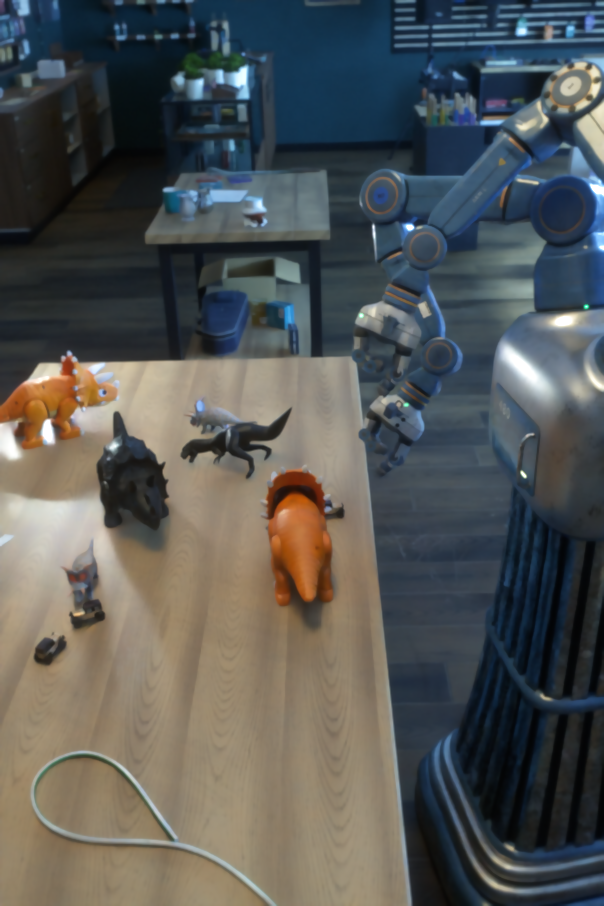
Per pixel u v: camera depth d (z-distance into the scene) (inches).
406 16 338.29
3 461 77.40
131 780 46.75
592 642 61.59
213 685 52.98
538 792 67.29
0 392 169.30
